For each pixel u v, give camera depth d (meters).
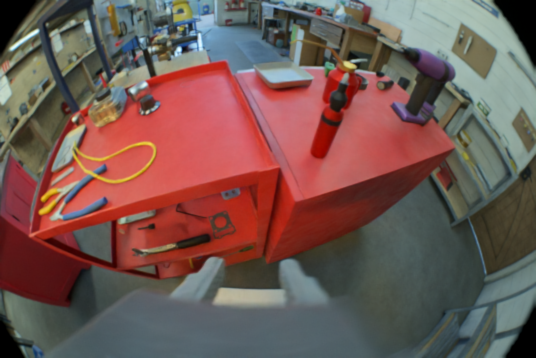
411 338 0.676
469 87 0.756
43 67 0.684
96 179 0.262
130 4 0.291
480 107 0.620
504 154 0.464
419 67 0.213
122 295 0.797
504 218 0.628
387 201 0.604
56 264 0.545
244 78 0.463
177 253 0.541
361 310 0.843
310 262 1.009
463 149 0.963
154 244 0.548
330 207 0.363
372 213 0.700
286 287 0.096
